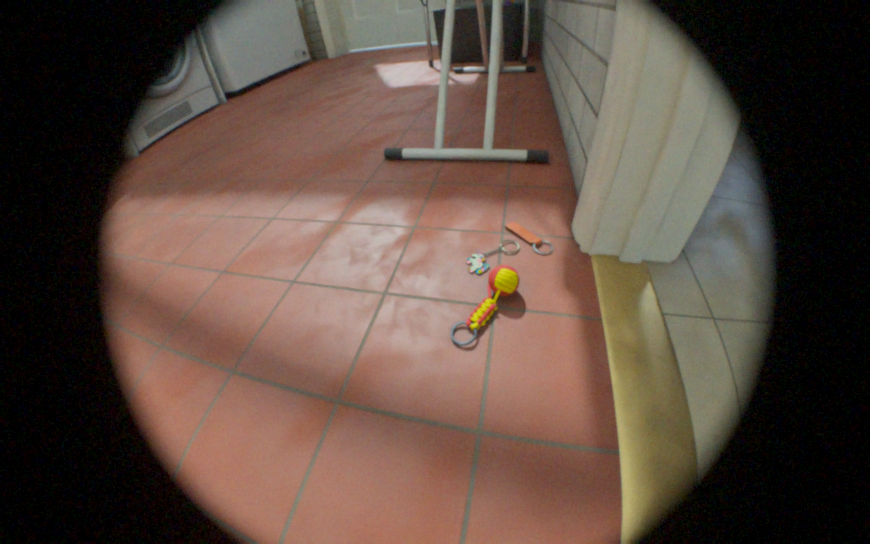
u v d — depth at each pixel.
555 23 0.941
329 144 0.839
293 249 0.502
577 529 0.208
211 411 0.305
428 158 0.691
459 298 0.393
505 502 0.231
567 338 0.336
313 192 0.640
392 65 1.705
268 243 0.522
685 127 0.268
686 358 0.299
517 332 0.349
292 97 1.386
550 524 0.214
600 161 0.355
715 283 0.366
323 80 1.611
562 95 0.769
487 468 0.252
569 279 0.399
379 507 0.236
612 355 0.313
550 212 0.509
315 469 0.261
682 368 0.292
